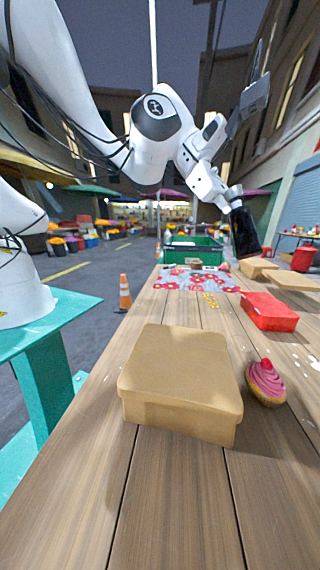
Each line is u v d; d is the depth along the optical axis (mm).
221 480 234
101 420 282
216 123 329
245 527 214
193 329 360
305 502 233
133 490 227
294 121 5420
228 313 571
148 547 203
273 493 233
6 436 899
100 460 247
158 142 326
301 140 4958
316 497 238
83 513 218
